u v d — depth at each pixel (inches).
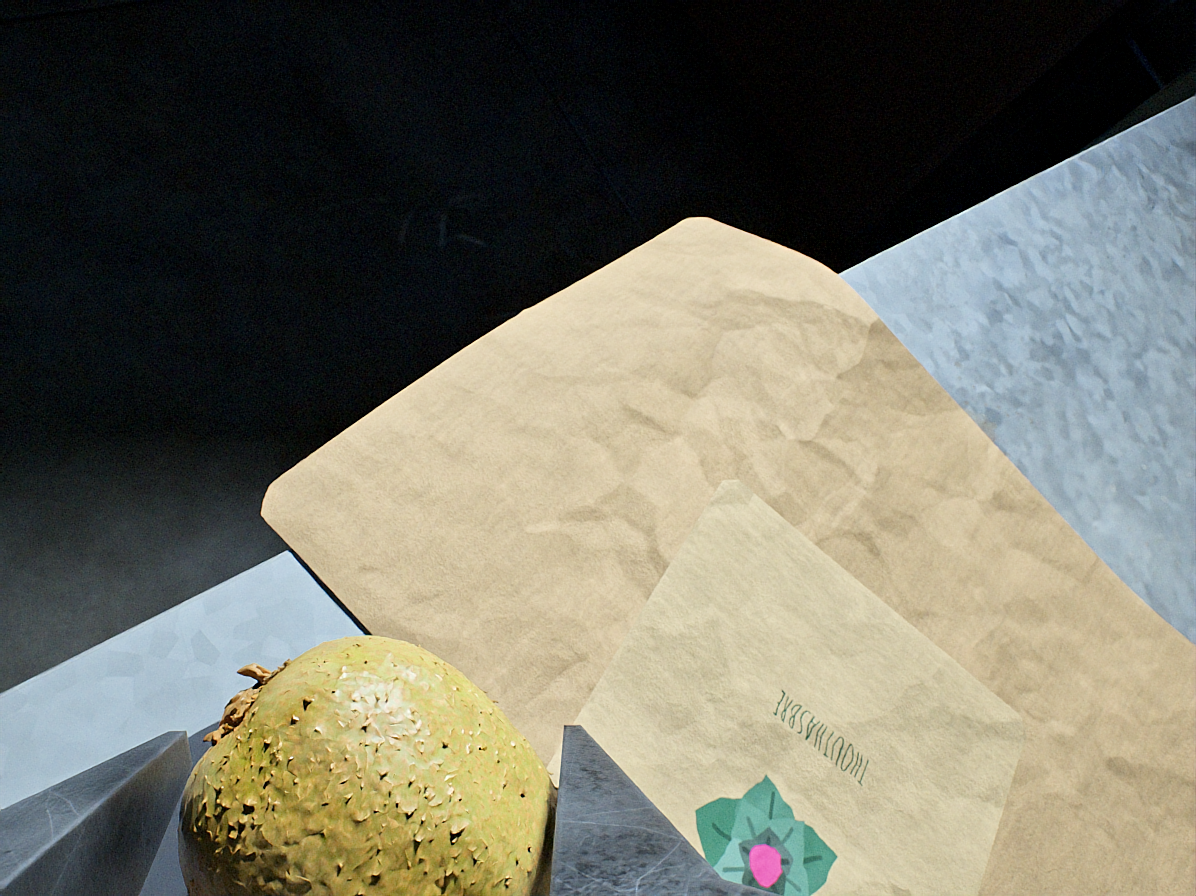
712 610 13.04
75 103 47.66
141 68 49.91
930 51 48.87
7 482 40.14
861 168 55.12
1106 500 17.59
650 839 3.83
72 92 47.81
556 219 57.87
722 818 11.98
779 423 14.84
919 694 13.98
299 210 50.71
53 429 41.65
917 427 16.12
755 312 15.60
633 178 61.84
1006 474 16.57
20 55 47.39
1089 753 15.00
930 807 13.33
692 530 13.40
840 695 13.40
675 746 12.07
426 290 52.17
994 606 15.33
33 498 40.32
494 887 4.41
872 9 50.07
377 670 4.75
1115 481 17.90
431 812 4.36
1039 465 17.17
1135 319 20.18
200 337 45.90
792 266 16.59
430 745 4.54
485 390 13.06
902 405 16.16
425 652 5.15
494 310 53.55
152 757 4.76
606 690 11.95
